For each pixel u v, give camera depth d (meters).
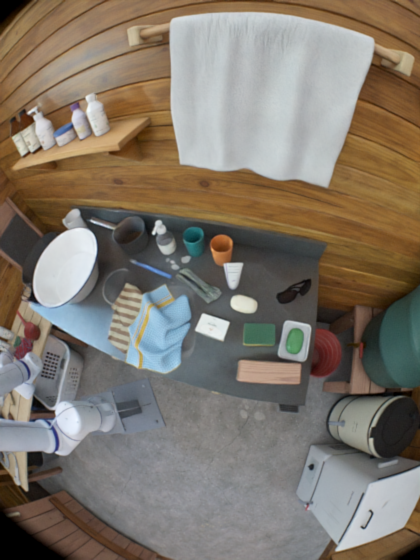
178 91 0.290
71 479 0.686
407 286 0.797
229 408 1.174
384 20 0.100
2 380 0.321
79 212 0.818
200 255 0.784
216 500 0.789
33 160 0.403
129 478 0.828
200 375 0.579
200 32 0.184
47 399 0.909
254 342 0.600
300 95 0.255
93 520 0.428
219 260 0.728
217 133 0.357
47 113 0.386
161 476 0.876
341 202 0.547
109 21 0.171
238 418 1.138
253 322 0.664
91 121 0.352
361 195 0.501
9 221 0.779
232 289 0.721
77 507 0.467
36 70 0.223
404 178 0.397
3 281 0.810
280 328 0.653
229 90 0.275
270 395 0.546
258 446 1.029
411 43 0.112
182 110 0.328
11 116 0.347
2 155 0.529
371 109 0.293
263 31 0.172
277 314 0.677
